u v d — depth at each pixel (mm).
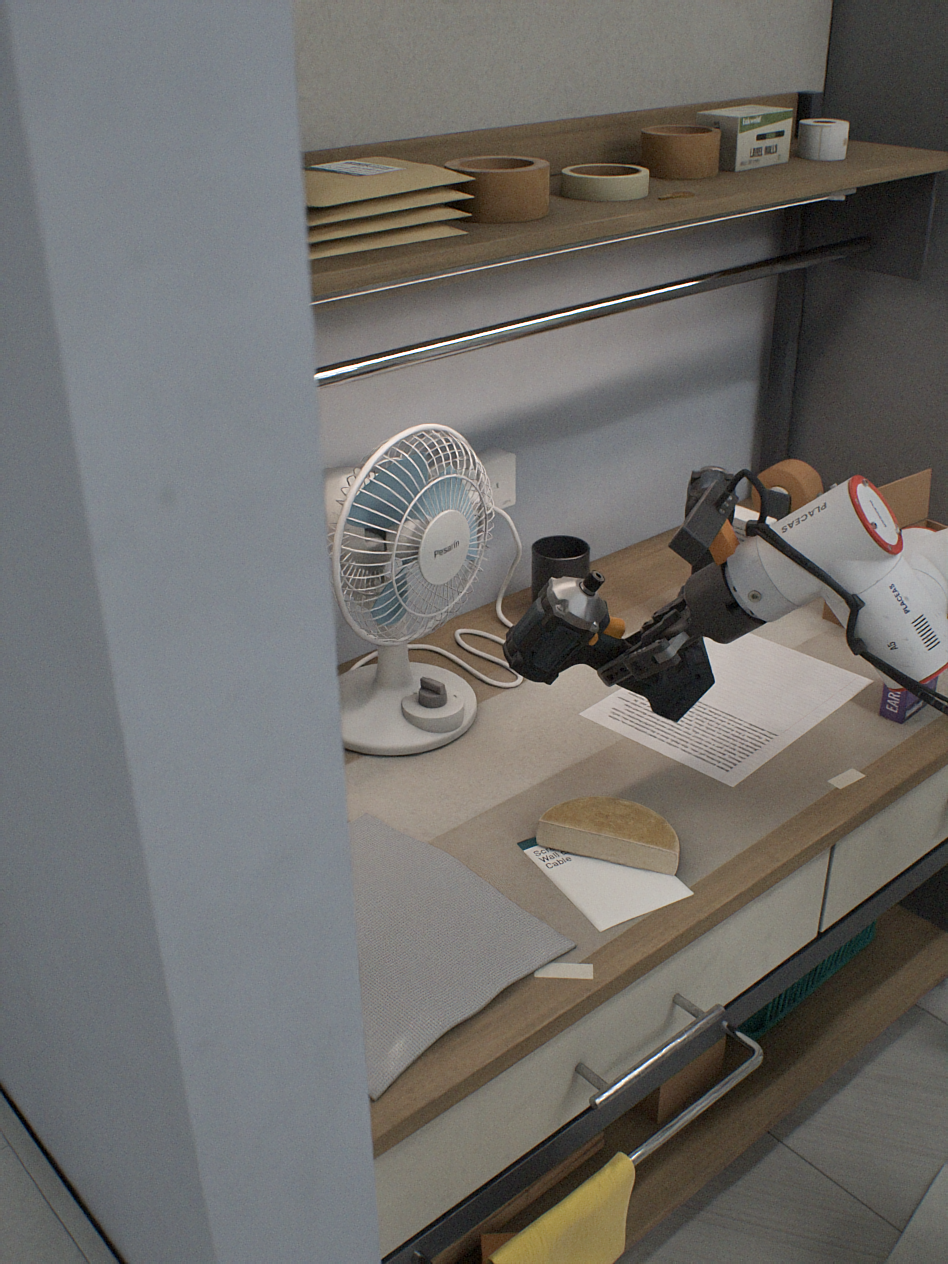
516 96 1450
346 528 1341
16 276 433
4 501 516
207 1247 656
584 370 1686
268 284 466
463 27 1369
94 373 434
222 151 435
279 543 512
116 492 456
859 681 1527
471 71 1397
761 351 1923
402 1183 1016
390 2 1301
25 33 379
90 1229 842
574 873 1222
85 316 425
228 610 507
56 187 403
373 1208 726
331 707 563
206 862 548
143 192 422
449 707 1419
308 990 621
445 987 1084
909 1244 1760
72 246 413
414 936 1141
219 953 572
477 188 1230
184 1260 703
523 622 1267
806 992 1900
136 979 592
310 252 1118
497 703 1495
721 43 1633
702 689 1296
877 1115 1975
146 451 458
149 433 456
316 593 534
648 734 1433
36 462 474
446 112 1395
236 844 555
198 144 429
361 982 1088
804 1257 1761
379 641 1351
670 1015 1211
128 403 447
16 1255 824
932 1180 1868
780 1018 1867
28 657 559
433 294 1475
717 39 1626
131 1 396
